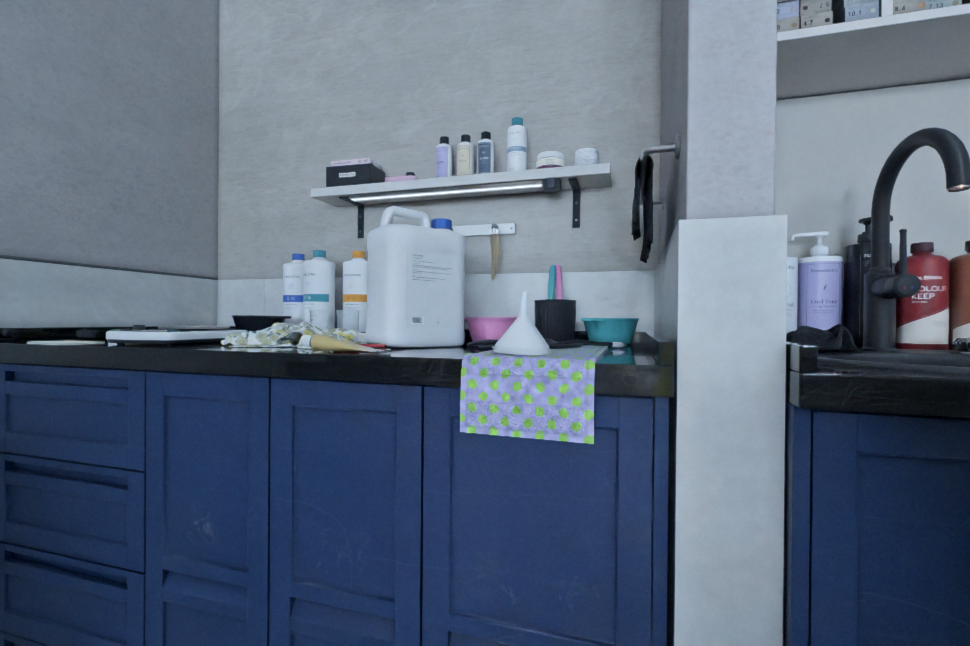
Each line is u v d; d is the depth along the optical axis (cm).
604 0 120.3
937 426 49.4
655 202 100.8
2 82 103.1
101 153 122.4
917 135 74.9
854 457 51.5
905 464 50.7
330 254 144.5
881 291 83.0
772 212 56.4
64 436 93.4
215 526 82.3
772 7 56.4
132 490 87.2
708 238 57.6
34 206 108.8
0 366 98.2
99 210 122.1
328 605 76.4
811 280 97.6
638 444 61.0
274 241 150.6
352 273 127.4
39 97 109.5
